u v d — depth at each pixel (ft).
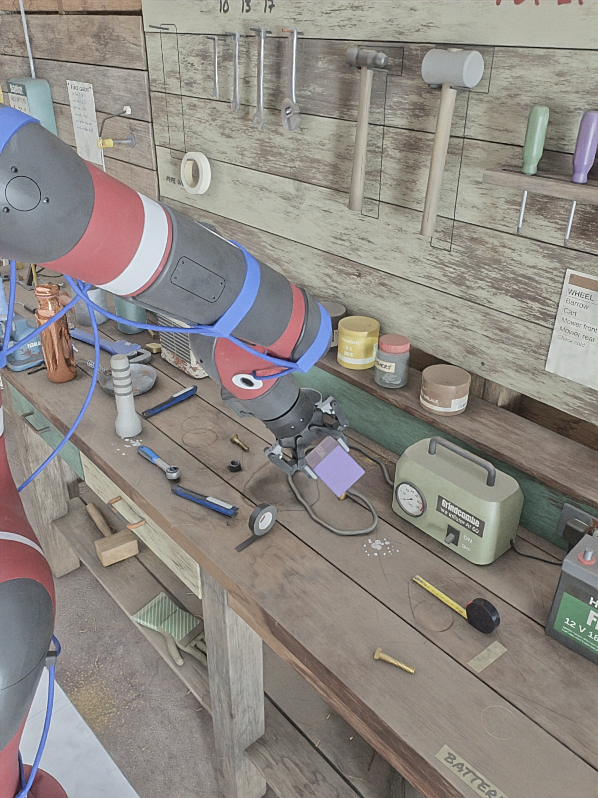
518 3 3.512
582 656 3.316
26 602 1.941
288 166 5.276
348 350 4.921
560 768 2.815
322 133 4.882
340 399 5.122
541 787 2.744
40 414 5.919
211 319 2.074
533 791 2.729
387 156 4.500
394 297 4.877
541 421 4.694
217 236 2.046
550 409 4.605
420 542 4.028
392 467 4.702
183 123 6.160
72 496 8.219
